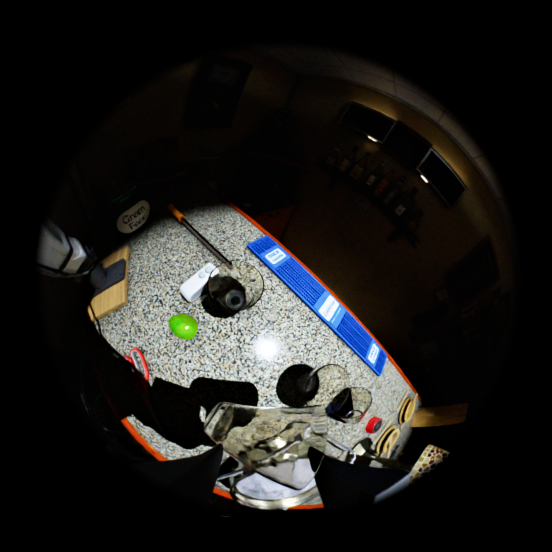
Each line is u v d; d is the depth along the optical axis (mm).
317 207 1100
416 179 404
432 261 597
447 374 533
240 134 642
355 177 655
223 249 339
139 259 239
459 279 409
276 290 328
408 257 757
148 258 251
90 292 109
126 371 108
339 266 1307
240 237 379
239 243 366
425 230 551
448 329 574
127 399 75
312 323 312
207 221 374
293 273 358
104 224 209
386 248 870
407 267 798
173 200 382
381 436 149
